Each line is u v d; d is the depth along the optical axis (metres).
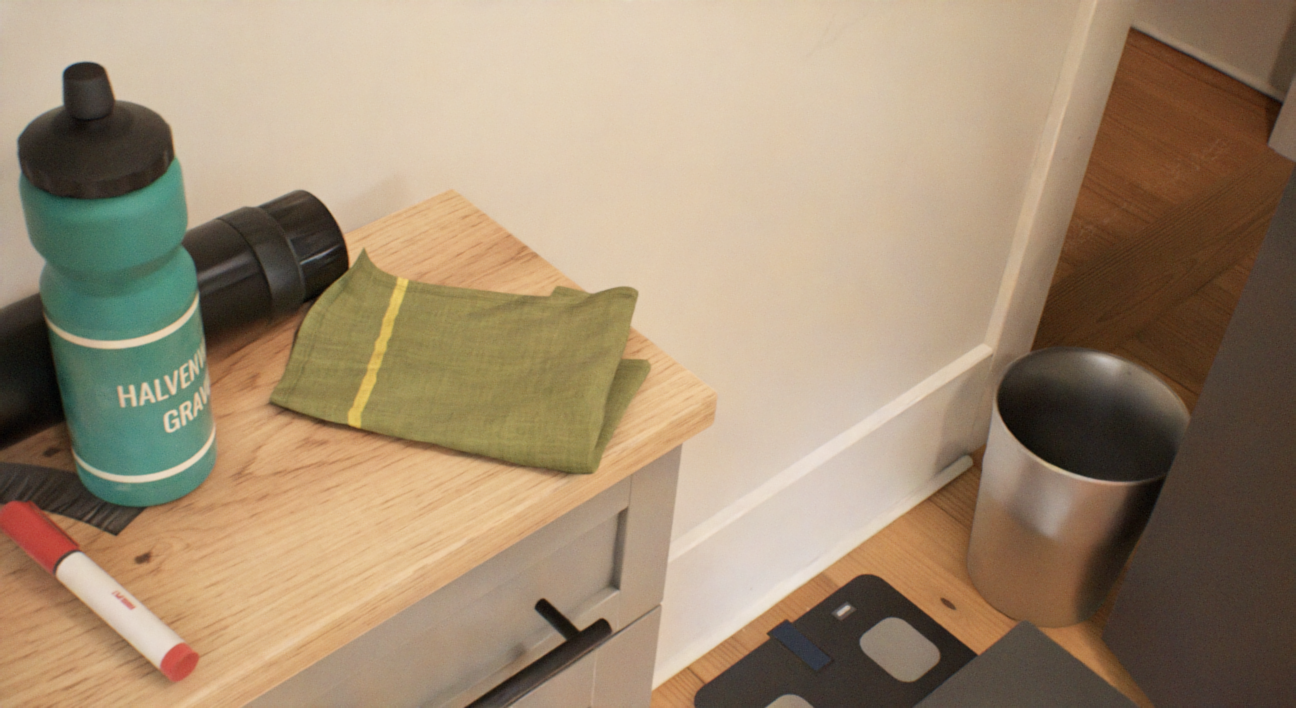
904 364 1.850
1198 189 2.596
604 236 1.317
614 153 1.267
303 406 0.910
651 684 1.142
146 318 0.776
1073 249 2.448
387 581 0.832
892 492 1.980
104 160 0.725
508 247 1.049
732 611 1.843
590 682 1.075
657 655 1.769
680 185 1.352
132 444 0.821
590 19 1.163
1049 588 1.828
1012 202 1.815
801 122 1.428
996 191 1.772
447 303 0.999
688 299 1.457
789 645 1.803
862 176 1.553
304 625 0.806
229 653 0.790
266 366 0.947
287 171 1.042
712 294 1.481
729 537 1.734
